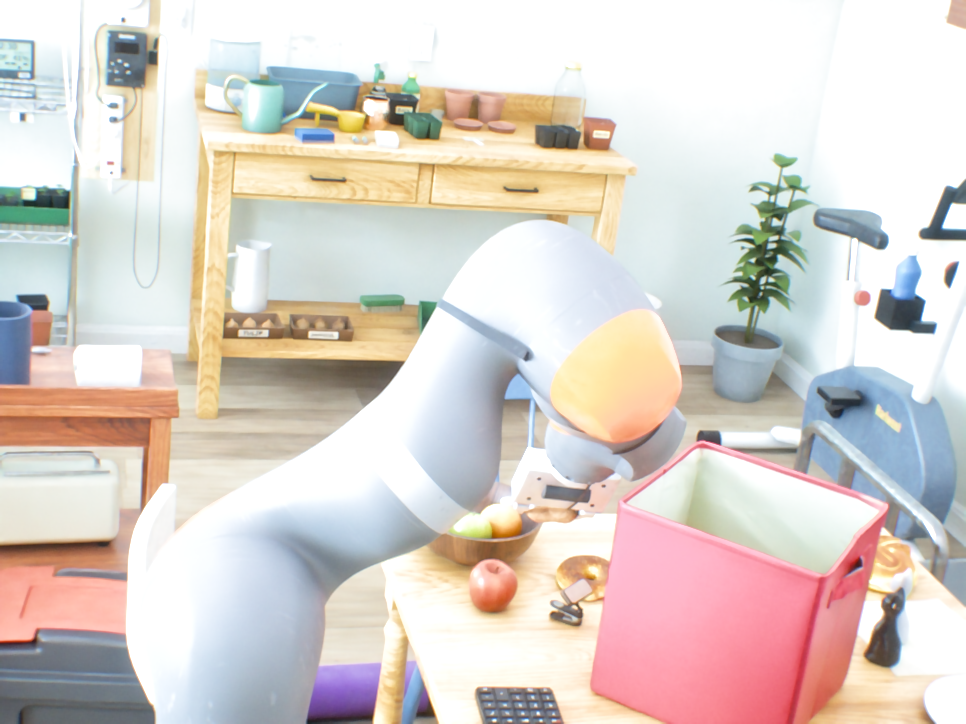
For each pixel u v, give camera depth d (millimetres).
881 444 4020
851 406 4178
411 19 4679
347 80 4633
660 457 1655
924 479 3827
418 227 4947
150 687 1713
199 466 4130
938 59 4465
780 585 1777
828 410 4227
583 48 4854
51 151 4559
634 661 1914
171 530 2068
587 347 1276
